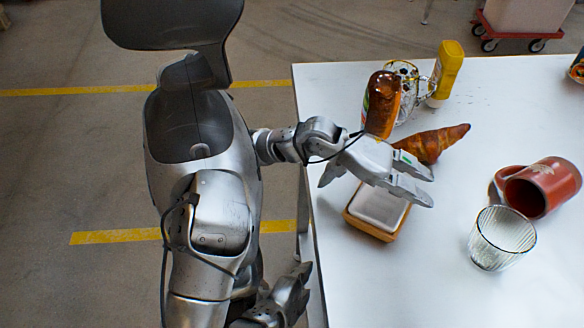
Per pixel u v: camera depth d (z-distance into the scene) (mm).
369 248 702
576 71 1026
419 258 691
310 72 1043
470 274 672
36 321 1466
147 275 1591
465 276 670
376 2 3121
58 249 1662
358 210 719
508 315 627
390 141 879
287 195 1863
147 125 507
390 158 671
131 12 366
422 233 724
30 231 1717
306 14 2982
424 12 2862
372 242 710
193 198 422
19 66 2503
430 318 622
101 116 2207
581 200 779
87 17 2911
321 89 997
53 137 2094
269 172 1955
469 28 2880
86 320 1471
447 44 873
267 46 2690
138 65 2527
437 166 832
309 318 1285
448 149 865
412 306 635
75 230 1723
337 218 743
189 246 414
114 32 378
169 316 419
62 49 2634
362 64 1070
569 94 997
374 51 2667
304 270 746
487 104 967
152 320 1474
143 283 1568
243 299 780
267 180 1921
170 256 1647
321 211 753
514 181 758
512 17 2466
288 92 2368
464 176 815
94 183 1895
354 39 2762
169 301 425
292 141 671
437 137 799
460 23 2925
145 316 1483
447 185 799
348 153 654
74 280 1573
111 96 2322
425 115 938
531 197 772
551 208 697
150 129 494
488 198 779
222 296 427
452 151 861
